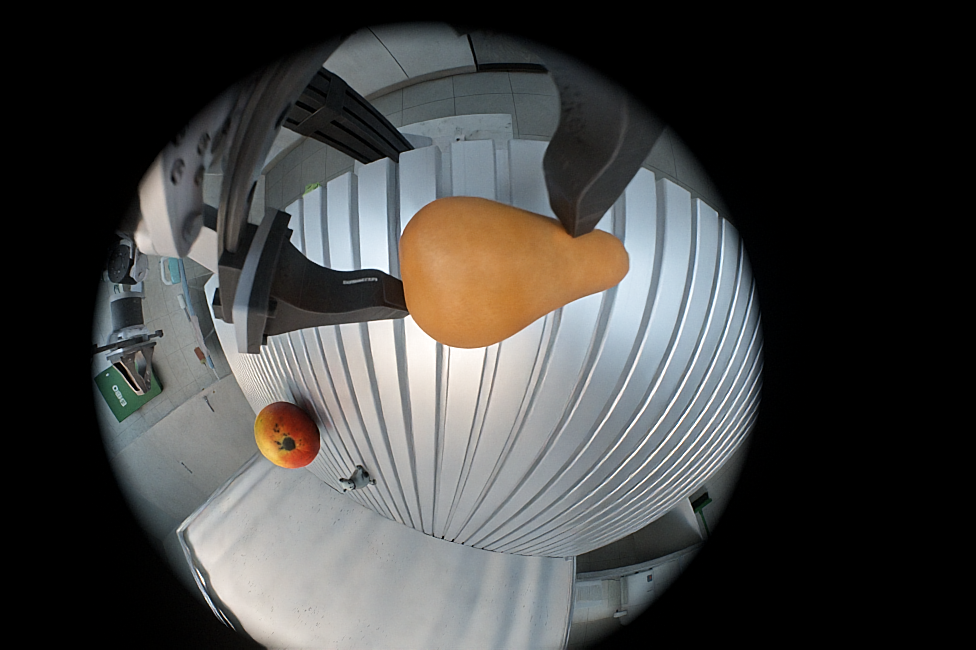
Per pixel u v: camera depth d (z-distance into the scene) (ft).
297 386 0.892
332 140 0.423
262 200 3.257
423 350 0.469
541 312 0.198
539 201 0.233
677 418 0.235
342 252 0.424
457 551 1.353
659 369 0.252
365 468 1.036
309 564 1.039
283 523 1.387
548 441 0.489
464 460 0.621
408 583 1.047
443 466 0.683
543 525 0.727
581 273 0.167
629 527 0.499
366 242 0.390
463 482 0.767
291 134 1.660
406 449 0.716
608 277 0.172
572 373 0.349
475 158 0.230
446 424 0.560
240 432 3.723
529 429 0.457
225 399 3.326
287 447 0.688
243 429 3.834
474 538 1.156
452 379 0.476
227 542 0.812
